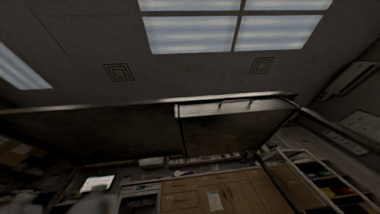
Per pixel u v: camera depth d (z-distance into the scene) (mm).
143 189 1548
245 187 1529
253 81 2344
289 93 541
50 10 1270
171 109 571
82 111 515
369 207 1405
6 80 1770
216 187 1538
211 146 644
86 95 2135
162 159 2235
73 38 1487
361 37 1911
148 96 2318
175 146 885
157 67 1892
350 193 1471
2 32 1359
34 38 1434
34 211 297
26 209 299
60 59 1637
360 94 2213
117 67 1802
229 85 2347
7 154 1745
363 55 2117
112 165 2280
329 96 2646
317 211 984
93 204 287
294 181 1578
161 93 2292
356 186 1580
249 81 2331
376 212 1363
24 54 1547
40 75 1770
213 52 1809
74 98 2154
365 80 2132
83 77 1875
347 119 2423
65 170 2198
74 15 1319
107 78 1940
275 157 1528
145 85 2119
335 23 1710
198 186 1568
